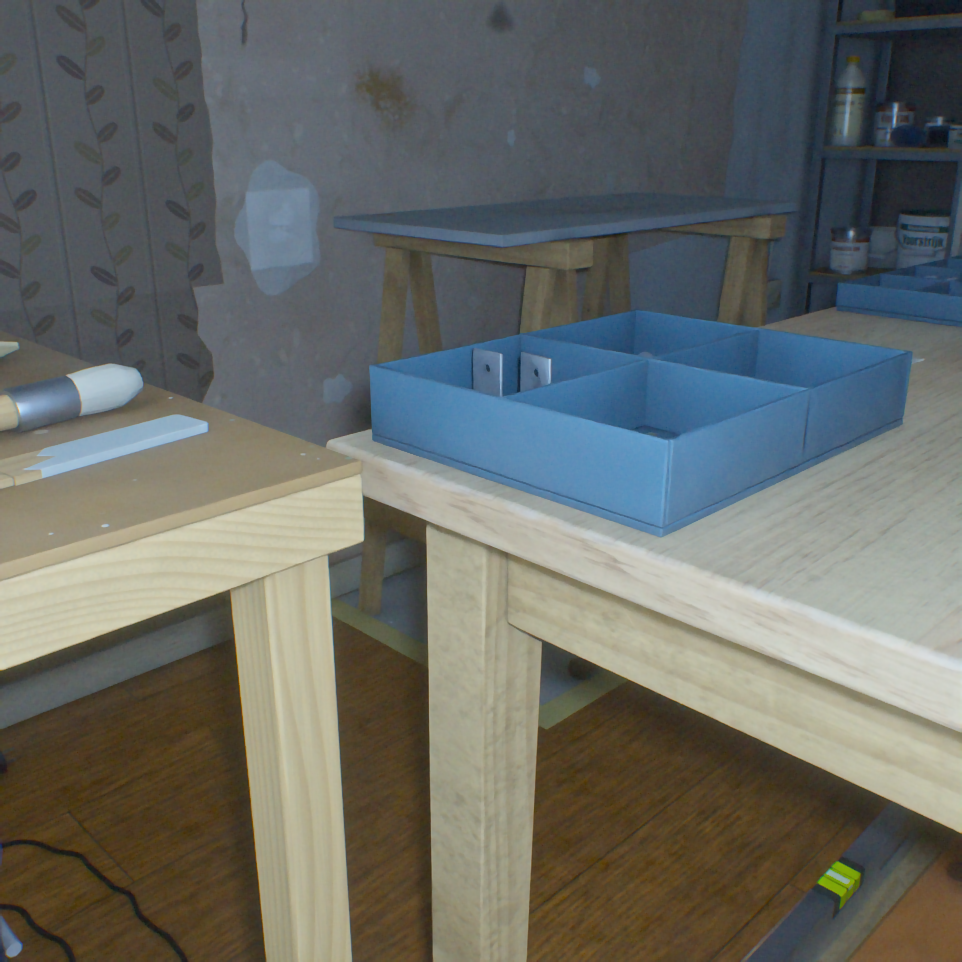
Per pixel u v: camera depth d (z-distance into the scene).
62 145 1.423
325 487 0.439
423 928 1.178
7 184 1.384
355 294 1.854
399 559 2.090
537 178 2.118
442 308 2.016
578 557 0.404
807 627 0.335
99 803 1.395
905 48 2.978
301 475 0.431
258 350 1.735
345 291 1.836
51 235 1.442
